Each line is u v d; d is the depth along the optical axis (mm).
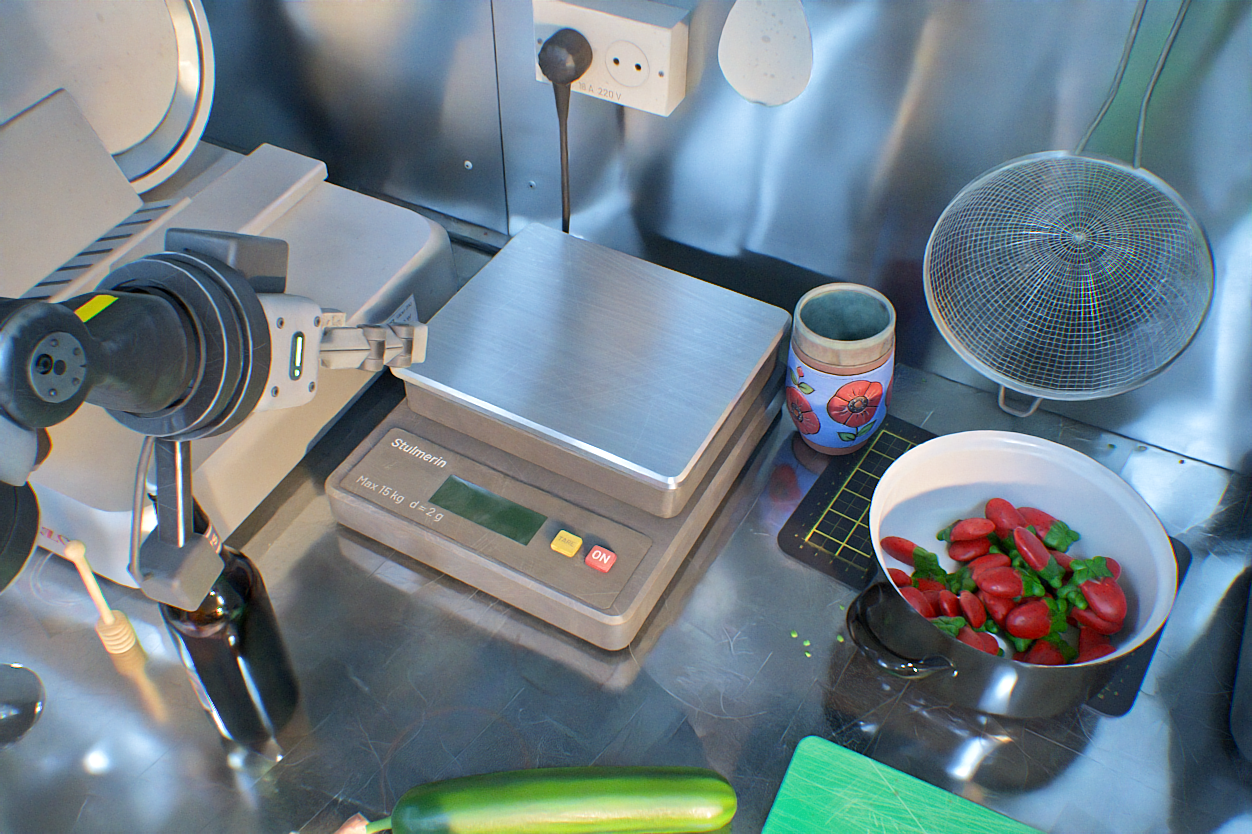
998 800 757
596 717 794
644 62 914
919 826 728
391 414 926
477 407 864
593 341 907
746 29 796
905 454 839
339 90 1137
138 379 384
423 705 799
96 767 766
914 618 763
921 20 828
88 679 810
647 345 905
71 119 756
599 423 846
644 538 842
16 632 836
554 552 832
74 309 395
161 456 444
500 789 712
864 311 921
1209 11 742
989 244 920
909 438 973
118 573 826
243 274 440
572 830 714
